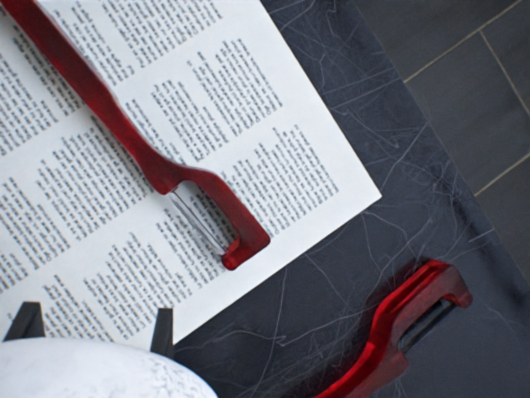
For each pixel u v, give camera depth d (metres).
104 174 0.260
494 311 0.299
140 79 0.261
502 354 0.301
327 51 0.277
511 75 1.277
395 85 0.284
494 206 1.282
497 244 0.298
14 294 0.255
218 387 0.274
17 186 0.253
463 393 0.298
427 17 1.235
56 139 0.255
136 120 0.262
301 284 0.279
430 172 0.289
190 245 0.268
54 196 0.256
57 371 0.111
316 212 0.279
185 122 0.266
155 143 0.263
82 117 0.257
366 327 0.286
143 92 0.262
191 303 0.269
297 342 0.280
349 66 0.279
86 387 0.109
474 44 1.258
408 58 1.231
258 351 0.277
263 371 0.277
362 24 0.280
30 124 0.253
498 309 0.299
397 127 0.285
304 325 0.280
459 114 1.258
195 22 0.265
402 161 0.286
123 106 0.260
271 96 0.273
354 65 0.280
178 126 0.265
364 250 0.285
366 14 1.210
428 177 0.289
